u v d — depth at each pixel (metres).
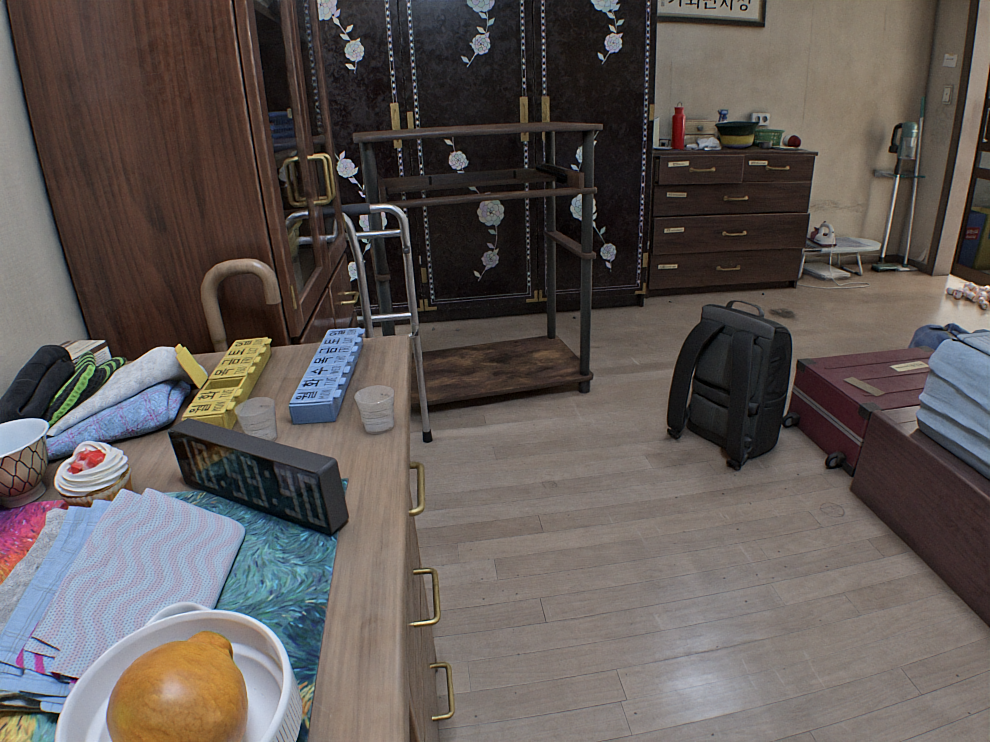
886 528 1.453
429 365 2.358
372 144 1.689
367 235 1.644
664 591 1.318
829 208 3.688
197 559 0.397
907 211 3.769
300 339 0.969
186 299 0.881
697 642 1.179
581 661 1.154
